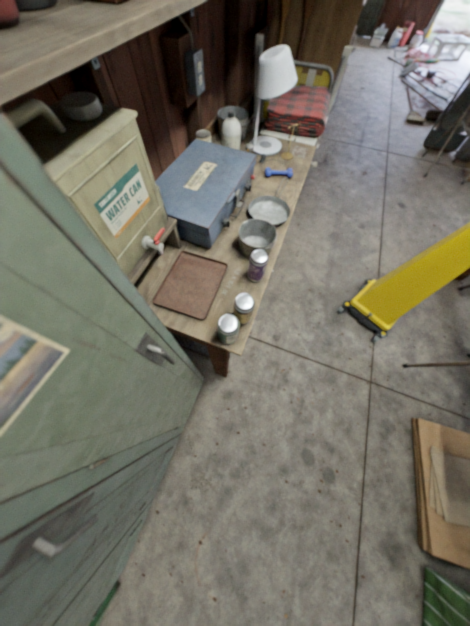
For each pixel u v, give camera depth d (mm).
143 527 1058
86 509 396
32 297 176
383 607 957
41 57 252
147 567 996
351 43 2013
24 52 257
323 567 1009
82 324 236
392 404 1342
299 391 1364
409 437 1262
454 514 1042
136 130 476
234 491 1130
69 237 191
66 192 378
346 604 958
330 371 1426
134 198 538
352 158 2591
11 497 224
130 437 482
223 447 1218
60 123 408
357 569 1011
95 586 612
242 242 765
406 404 1344
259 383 1381
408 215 2148
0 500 212
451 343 1536
